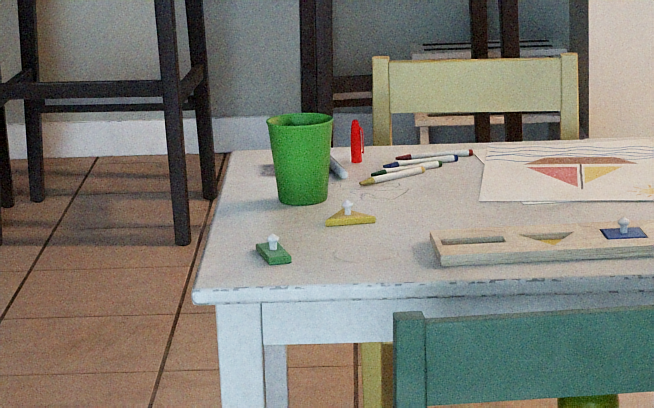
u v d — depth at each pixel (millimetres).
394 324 1431
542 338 1441
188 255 3647
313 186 2020
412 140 4524
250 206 2031
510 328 1435
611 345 1449
